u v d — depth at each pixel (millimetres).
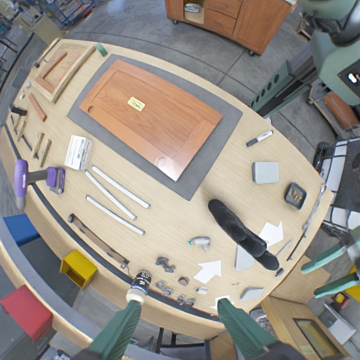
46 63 514
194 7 1049
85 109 483
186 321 475
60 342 1707
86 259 487
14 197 1551
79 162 459
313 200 459
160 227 495
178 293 495
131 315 79
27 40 1618
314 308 1243
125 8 1394
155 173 489
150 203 496
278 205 471
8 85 1622
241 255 465
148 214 497
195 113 465
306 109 1276
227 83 1333
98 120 480
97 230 510
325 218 880
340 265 1220
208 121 459
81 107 485
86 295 1471
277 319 600
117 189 502
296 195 456
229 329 70
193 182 482
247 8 635
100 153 505
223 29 1067
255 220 476
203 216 487
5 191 1585
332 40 114
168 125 470
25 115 533
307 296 899
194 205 488
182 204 490
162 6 1357
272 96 656
